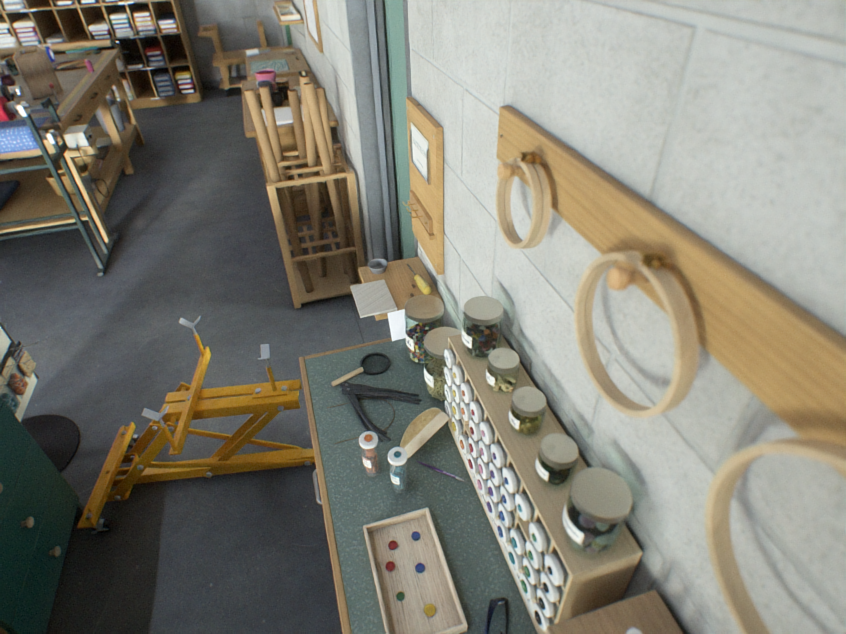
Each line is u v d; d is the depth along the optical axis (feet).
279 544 6.581
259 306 10.534
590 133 2.188
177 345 9.681
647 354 2.117
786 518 1.605
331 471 3.936
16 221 11.306
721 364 1.735
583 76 2.155
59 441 7.914
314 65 12.645
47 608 5.685
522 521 2.923
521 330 3.355
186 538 6.691
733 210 1.562
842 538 1.433
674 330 1.635
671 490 2.144
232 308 10.516
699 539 2.033
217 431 8.046
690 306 1.729
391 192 8.712
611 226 2.067
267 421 6.637
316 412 4.401
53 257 12.363
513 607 3.135
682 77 1.656
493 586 3.235
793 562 1.622
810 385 1.359
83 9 19.462
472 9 3.087
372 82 7.589
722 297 1.588
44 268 11.989
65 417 8.334
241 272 11.546
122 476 7.220
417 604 3.157
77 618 5.977
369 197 8.654
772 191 1.424
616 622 2.245
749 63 1.415
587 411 2.711
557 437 2.652
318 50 10.544
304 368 4.825
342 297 10.670
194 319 10.279
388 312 5.012
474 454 3.439
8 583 5.150
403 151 8.194
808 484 1.504
